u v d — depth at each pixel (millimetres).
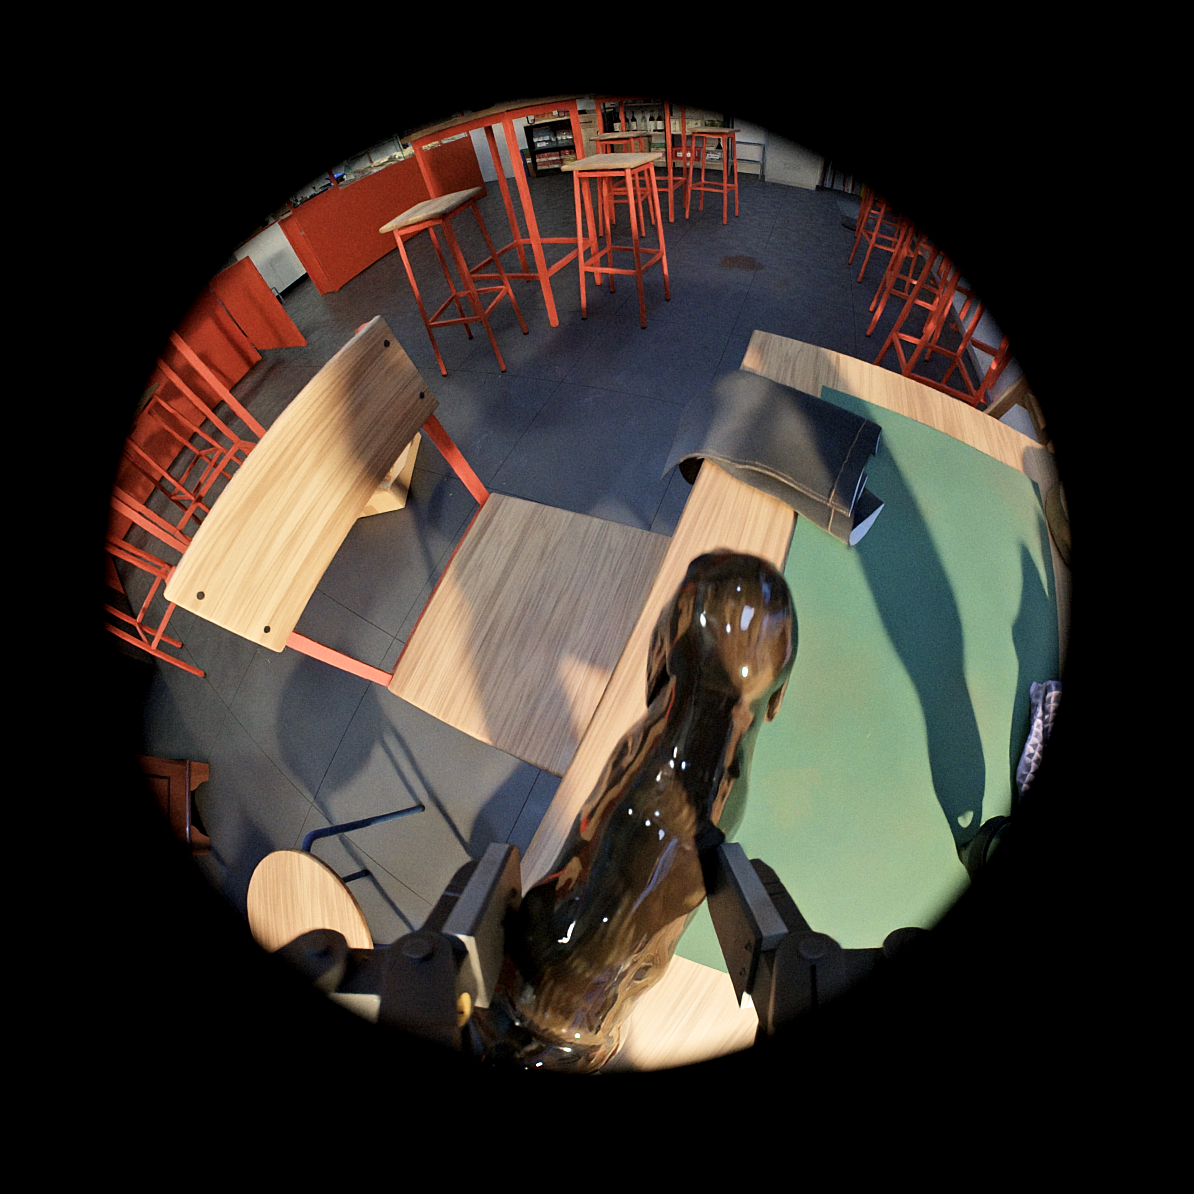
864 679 223
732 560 79
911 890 159
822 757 208
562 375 1538
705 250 2009
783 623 71
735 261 1899
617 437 1334
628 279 1890
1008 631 211
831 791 199
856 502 268
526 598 601
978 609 224
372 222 2746
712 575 78
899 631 231
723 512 295
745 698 75
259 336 2215
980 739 187
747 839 196
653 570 591
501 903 72
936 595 236
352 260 2810
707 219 2320
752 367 365
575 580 602
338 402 381
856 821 187
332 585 1251
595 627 565
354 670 510
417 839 864
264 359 2473
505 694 541
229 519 301
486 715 532
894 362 1367
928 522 261
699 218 2341
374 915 776
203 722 1092
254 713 1080
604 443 1330
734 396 337
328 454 390
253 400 2124
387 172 2517
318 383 350
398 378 446
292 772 976
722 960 166
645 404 1391
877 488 281
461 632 592
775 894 66
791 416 306
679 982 165
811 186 2797
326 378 357
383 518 1342
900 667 221
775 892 67
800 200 2582
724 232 2156
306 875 456
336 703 1058
